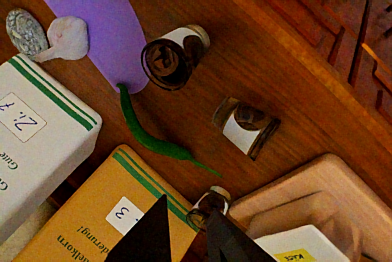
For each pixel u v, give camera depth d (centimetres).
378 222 33.2
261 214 42.1
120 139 52.2
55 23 36.7
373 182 32.5
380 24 49.3
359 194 32.3
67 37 36.6
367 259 36.1
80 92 49.8
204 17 30.8
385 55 43.6
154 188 51.2
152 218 11.1
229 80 34.1
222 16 29.8
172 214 51.1
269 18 28.4
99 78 45.1
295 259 36.6
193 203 53.2
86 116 49.5
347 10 44.3
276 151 36.9
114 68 41.8
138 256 8.6
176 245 48.9
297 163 36.4
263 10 28.4
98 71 44.2
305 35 35.3
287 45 28.6
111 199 47.0
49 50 36.9
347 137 30.9
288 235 34.2
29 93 47.9
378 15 51.2
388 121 36.1
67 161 48.7
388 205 33.2
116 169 49.2
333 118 30.5
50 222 41.3
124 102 42.6
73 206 43.5
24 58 50.3
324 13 39.6
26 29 44.5
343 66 35.0
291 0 37.2
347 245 32.8
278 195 38.8
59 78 50.5
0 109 44.6
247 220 45.5
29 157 42.9
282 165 37.8
